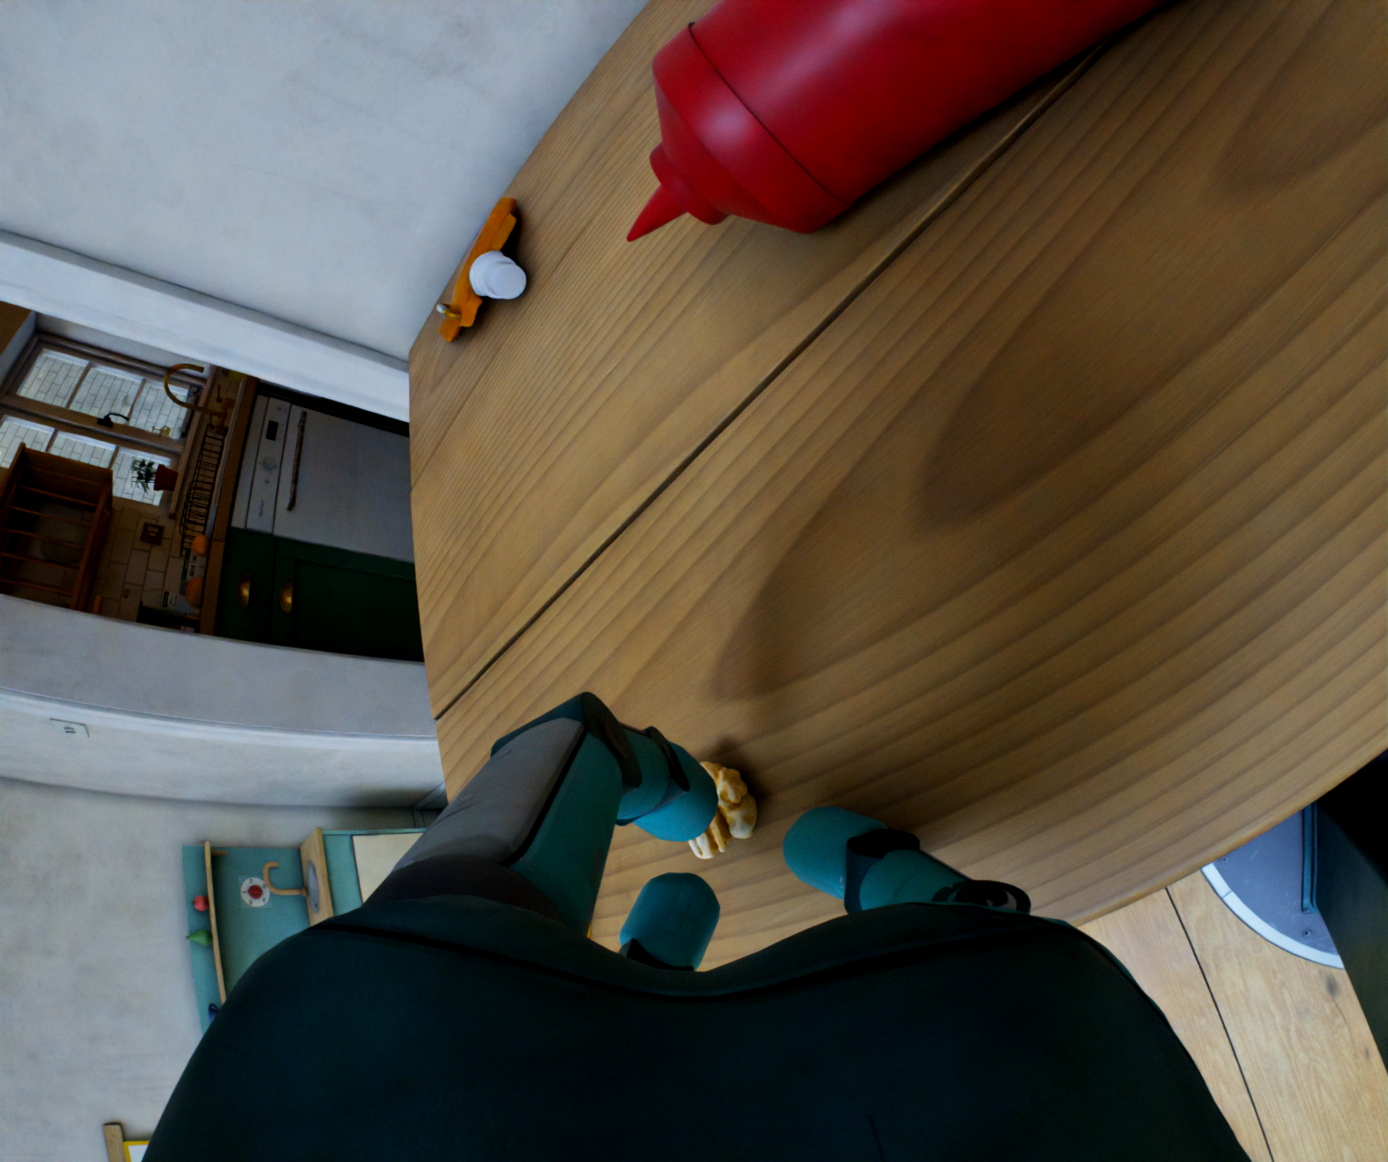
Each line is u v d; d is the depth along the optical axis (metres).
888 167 0.156
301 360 0.508
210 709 1.015
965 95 0.130
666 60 0.148
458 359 0.432
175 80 0.289
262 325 0.465
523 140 0.449
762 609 0.184
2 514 1.147
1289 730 0.077
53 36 0.210
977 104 0.135
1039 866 0.107
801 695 0.167
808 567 0.175
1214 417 0.101
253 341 0.470
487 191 0.474
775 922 0.151
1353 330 0.077
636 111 0.326
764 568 0.187
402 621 1.708
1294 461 0.086
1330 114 0.077
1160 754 0.096
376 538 1.827
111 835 1.084
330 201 0.425
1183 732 0.094
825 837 0.126
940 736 0.135
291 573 1.523
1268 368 0.092
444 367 0.453
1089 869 0.099
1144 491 0.111
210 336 0.446
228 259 0.420
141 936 0.970
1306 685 0.076
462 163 0.446
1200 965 0.458
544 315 0.339
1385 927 0.134
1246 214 0.097
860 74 0.126
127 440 2.000
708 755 0.185
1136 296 0.118
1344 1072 0.245
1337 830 0.240
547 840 0.053
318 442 1.887
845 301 0.187
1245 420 0.096
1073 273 0.131
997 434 0.141
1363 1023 0.259
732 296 0.225
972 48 0.116
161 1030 0.833
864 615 0.158
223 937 1.116
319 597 1.554
